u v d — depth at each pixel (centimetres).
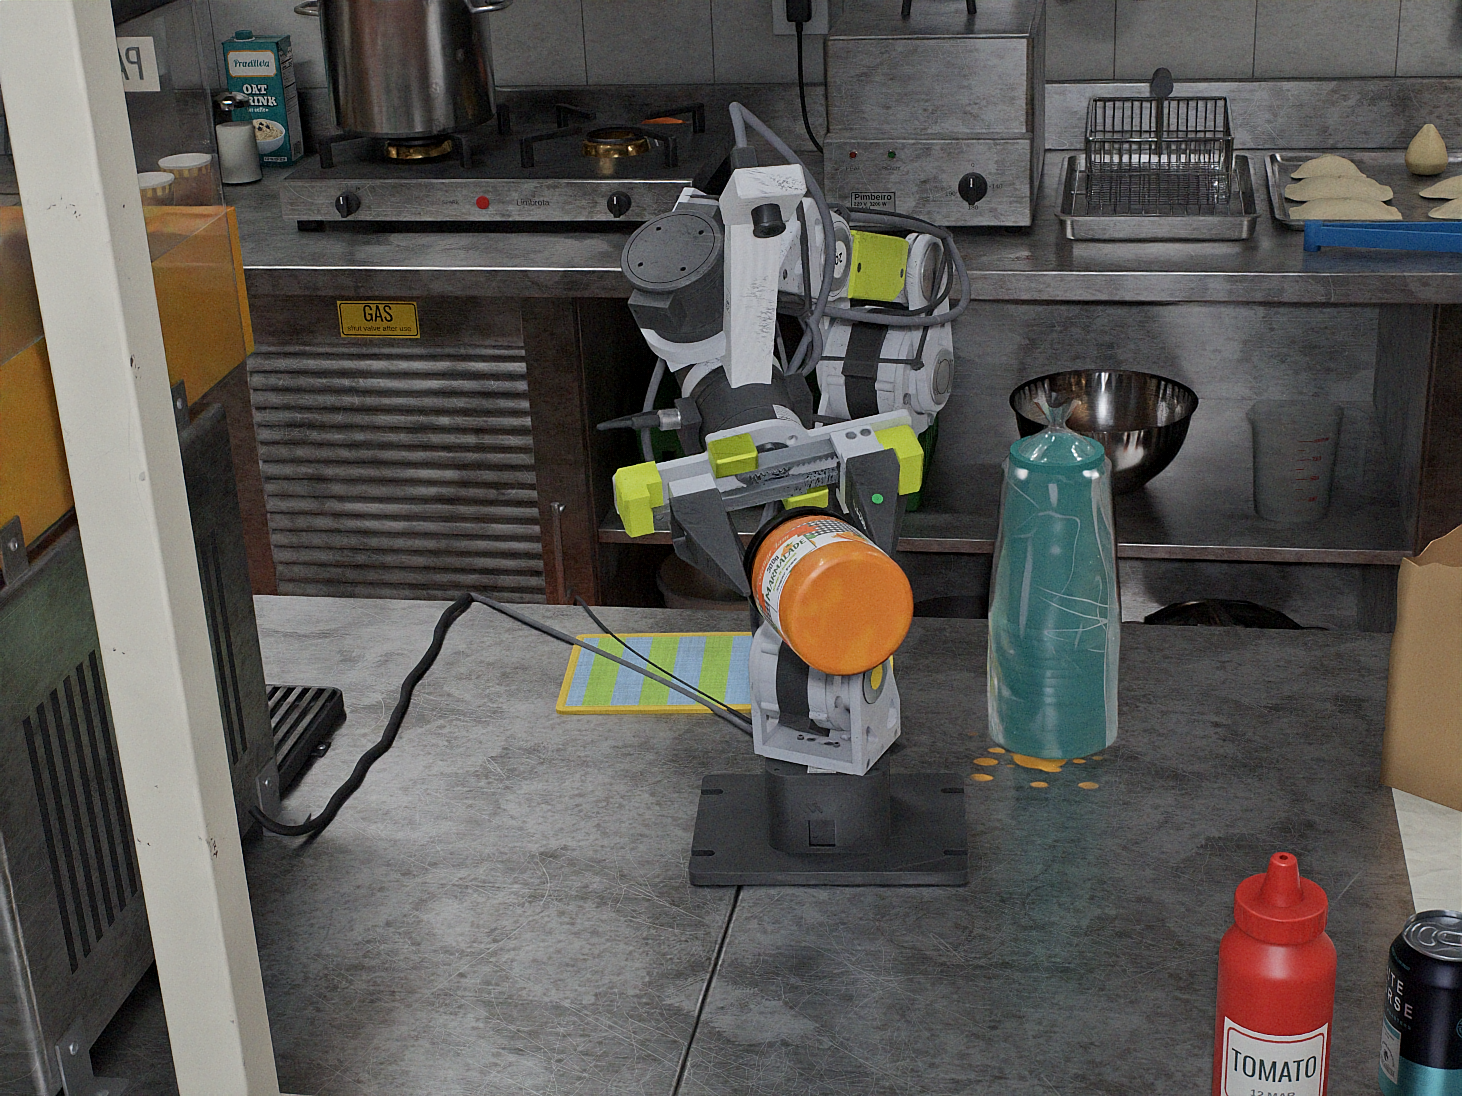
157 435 103.3
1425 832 143.5
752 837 144.9
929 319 125.9
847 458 113.7
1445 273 263.1
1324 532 290.7
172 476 105.1
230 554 143.3
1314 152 312.5
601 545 305.7
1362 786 149.3
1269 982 108.6
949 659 169.9
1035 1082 121.5
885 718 141.9
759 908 138.9
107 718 126.6
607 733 161.3
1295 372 335.9
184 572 106.7
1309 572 348.4
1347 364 333.9
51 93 95.6
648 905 139.8
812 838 142.9
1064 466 147.2
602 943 136.1
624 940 136.3
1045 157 324.7
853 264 128.9
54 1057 121.4
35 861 118.6
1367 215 282.4
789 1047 125.5
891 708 143.6
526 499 300.0
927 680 166.8
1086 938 134.2
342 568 310.2
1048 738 153.9
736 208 110.3
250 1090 116.7
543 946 136.1
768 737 143.3
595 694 166.4
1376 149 319.9
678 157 303.2
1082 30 322.7
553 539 296.8
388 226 305.6
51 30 94.4
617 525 304.2
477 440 297.9
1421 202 291.5
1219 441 322.9
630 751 158.7
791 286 119.8
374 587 310.4
